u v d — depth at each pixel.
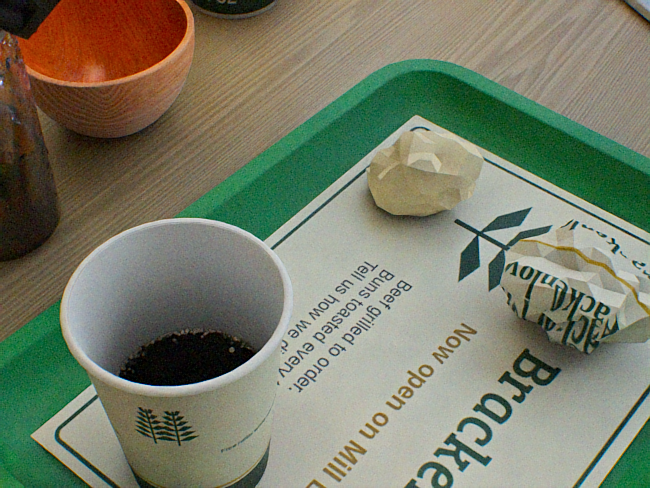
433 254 0.521
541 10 0.674
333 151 0.567
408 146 0.525
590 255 0.460
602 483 0.435
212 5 0.658
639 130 0.594
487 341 0.484
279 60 0.634
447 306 0.498
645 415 0.457
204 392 0.342
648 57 0.641
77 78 0.597
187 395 0.337
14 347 0.458
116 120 0.546
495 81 0.623
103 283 0.384
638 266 0.465
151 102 0.546
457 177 0.517
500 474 0.436
